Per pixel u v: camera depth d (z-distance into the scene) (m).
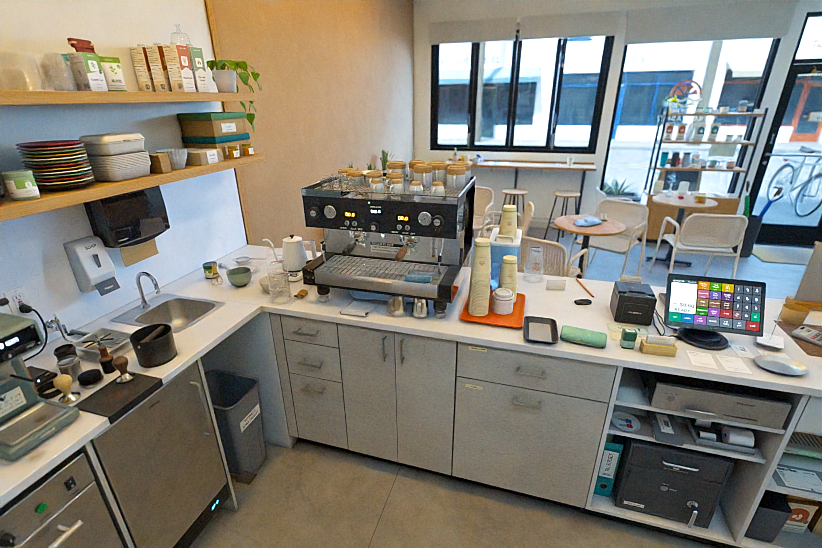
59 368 1.401
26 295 1.578
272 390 2.191
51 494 1.162
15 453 1.110
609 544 1.811
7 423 1.182
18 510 1.087
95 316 1.847
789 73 4.654
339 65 3.754
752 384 1.410
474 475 1.986
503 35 5.268
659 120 5.118
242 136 2.318
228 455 2.074
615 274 4.530
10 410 1.208
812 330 1.644
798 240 5.280
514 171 5.929
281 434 2.310
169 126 2.119
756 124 4.900
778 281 4.306
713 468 1.635
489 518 1.930
